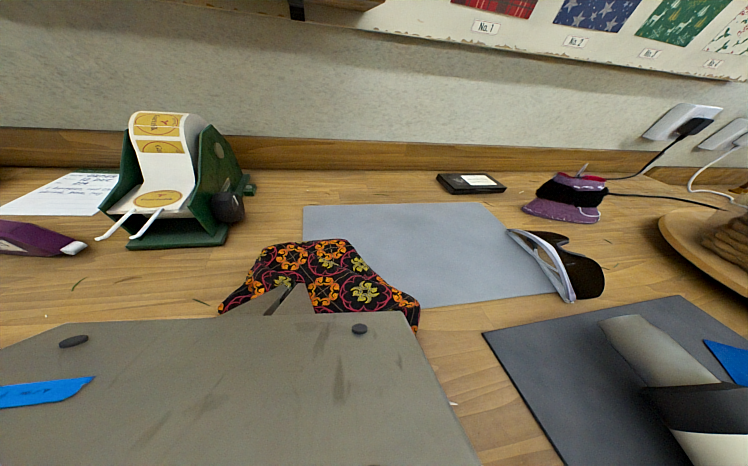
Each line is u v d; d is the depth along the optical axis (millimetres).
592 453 149
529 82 391
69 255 234
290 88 341
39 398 54
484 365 189
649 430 162
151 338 79
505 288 254
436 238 311
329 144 406
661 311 248
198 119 273
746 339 230
